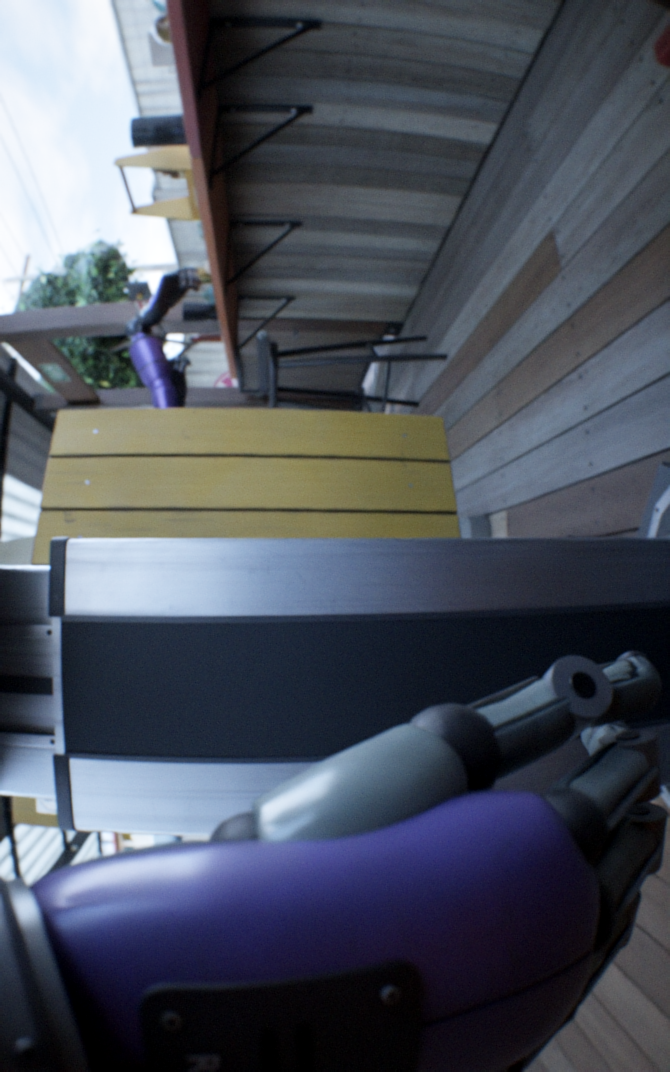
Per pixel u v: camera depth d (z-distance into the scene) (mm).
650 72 701
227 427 898
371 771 88
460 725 101
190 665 437
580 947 72
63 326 2684
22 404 3903
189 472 860
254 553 453
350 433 920
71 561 439
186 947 60
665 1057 632
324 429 917
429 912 67
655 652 472
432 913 67
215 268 1665
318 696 442
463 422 1990
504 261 1515
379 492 886
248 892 67
